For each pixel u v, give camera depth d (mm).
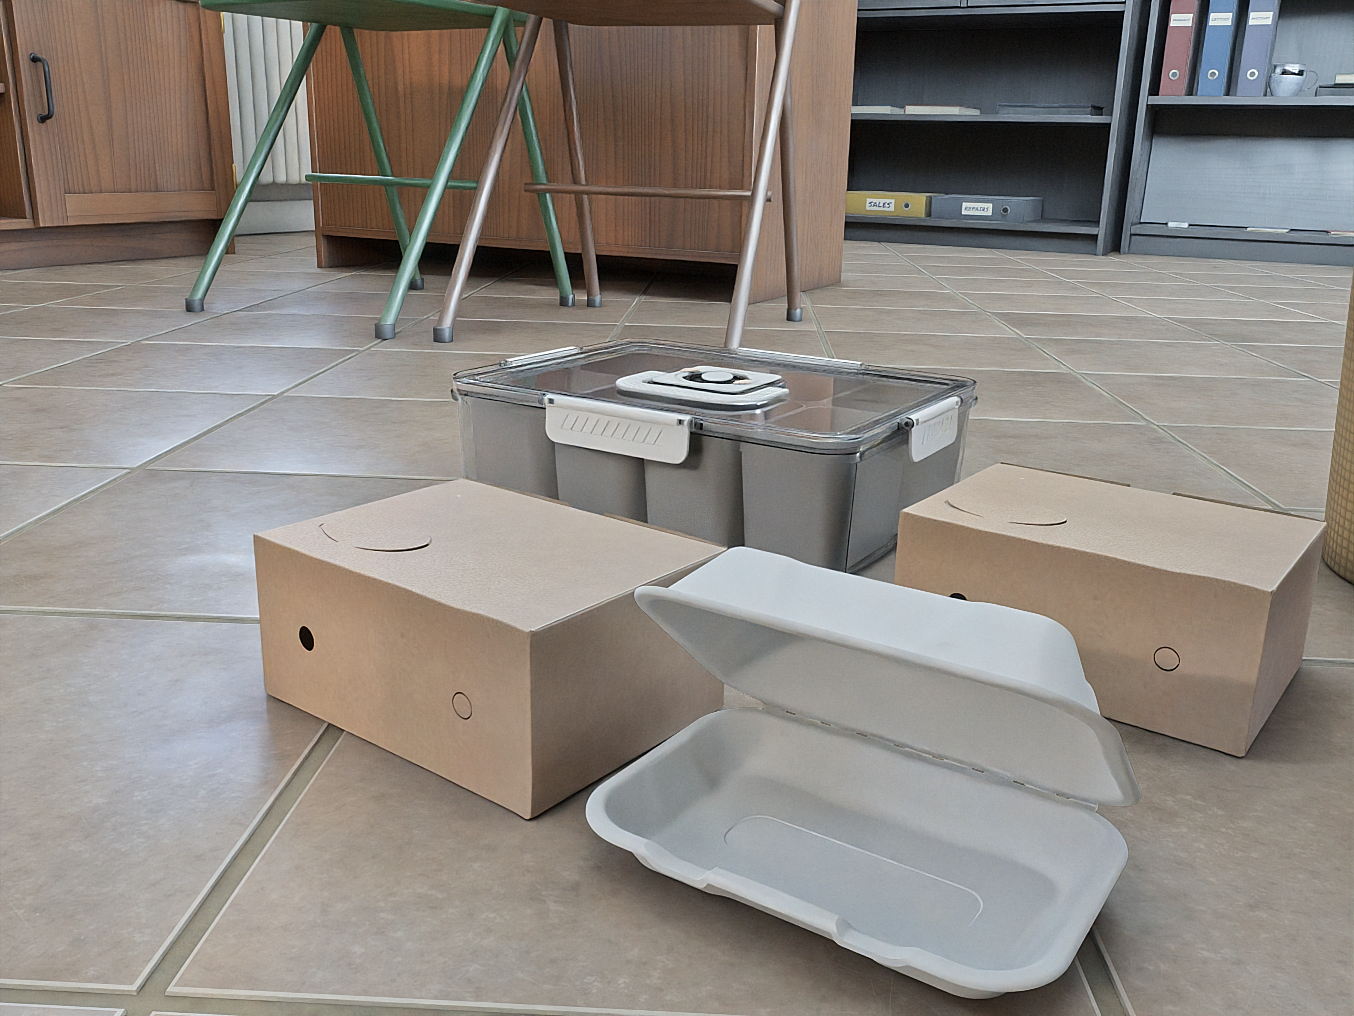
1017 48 3740
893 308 2106
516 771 475
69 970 384
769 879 439
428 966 390
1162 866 457
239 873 440
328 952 396
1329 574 789
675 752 490
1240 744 540
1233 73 3491
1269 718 581
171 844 454
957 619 398
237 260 2635
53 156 2324
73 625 654
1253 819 491
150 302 1933
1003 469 705
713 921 417
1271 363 1627
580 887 434
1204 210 3562
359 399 1247
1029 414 1260
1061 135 3743
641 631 510
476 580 504
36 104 2278
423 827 470
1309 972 399
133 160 2492
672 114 2077
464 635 477
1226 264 3220
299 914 415
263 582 559
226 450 1029
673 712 542
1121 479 1012
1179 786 516
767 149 1564
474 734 486
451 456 1029
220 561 759
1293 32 3399
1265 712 569
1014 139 3809
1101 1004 384
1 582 714
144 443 1045
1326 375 1544
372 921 412
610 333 1736
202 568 746
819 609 416
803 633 400
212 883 432
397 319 1818
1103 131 3686
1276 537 592
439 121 2299
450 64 2257
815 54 2201
